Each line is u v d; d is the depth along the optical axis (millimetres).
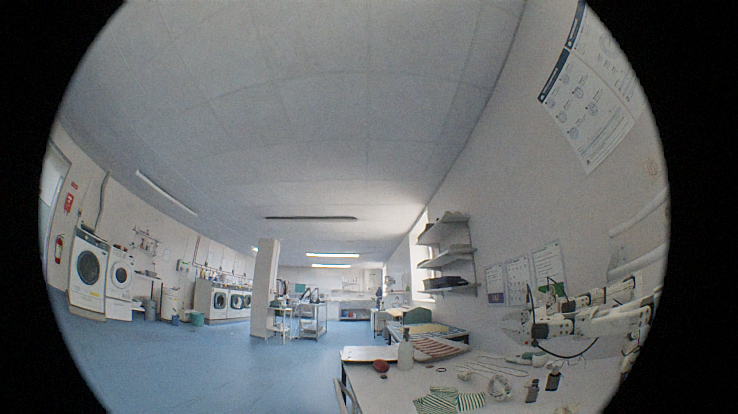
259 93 1018
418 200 2425
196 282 3678
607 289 110
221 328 3355
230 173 1859
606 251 245
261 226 3495
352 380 567
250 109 1132
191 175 1816
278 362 2243
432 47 723
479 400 281
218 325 3531
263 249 4178
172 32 366
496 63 694
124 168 1363
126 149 1082
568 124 390
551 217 583
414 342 1010
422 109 1159
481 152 1189
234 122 1219
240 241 4733
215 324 3455
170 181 1876
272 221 2996
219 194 2294
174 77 680
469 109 1086
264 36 650
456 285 1280
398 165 1779
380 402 395
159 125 1010
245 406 931
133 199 2069
